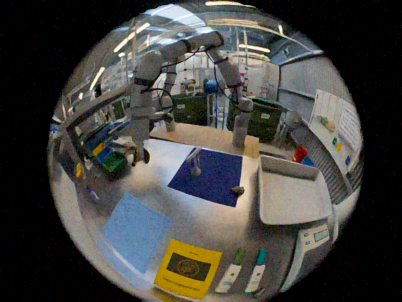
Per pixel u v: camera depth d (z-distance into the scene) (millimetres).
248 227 242
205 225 260
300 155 1368
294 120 1486
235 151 630
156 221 259
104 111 4430
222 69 337
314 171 313
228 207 305
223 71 345
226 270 137
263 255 143
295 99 1898
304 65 752
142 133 258
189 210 300
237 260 150
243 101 469
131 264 104
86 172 382
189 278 110
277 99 3461
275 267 98
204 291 68
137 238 196
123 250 138
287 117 1641
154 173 421
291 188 321
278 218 240
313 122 1111
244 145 680
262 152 1921
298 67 1078
